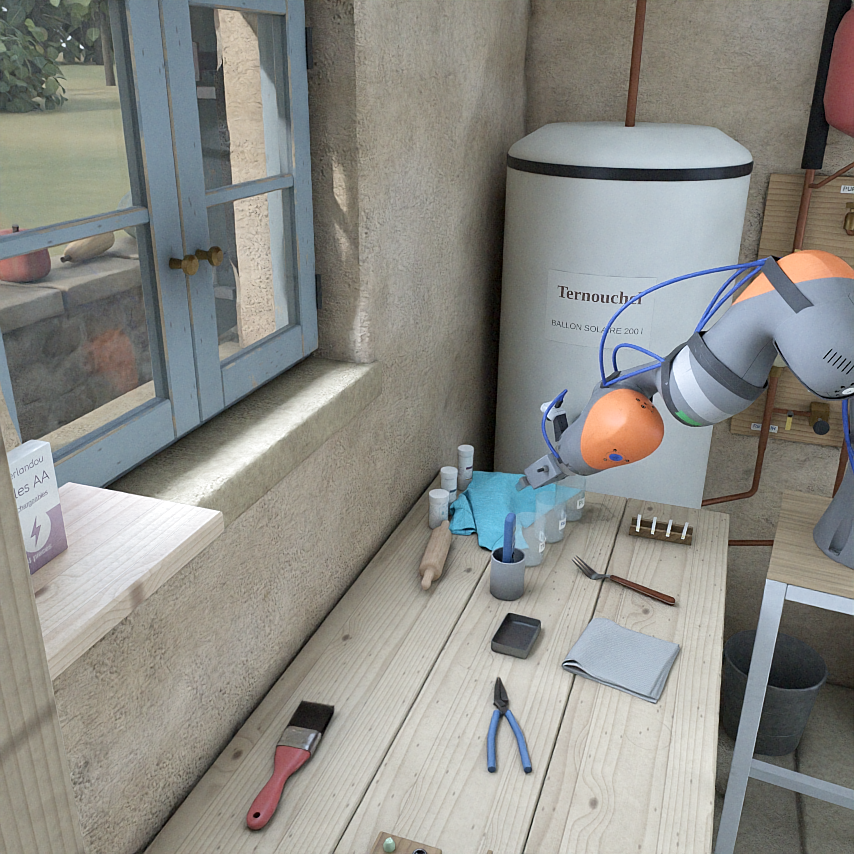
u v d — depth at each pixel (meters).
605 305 1.880
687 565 1.616
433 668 1.335
